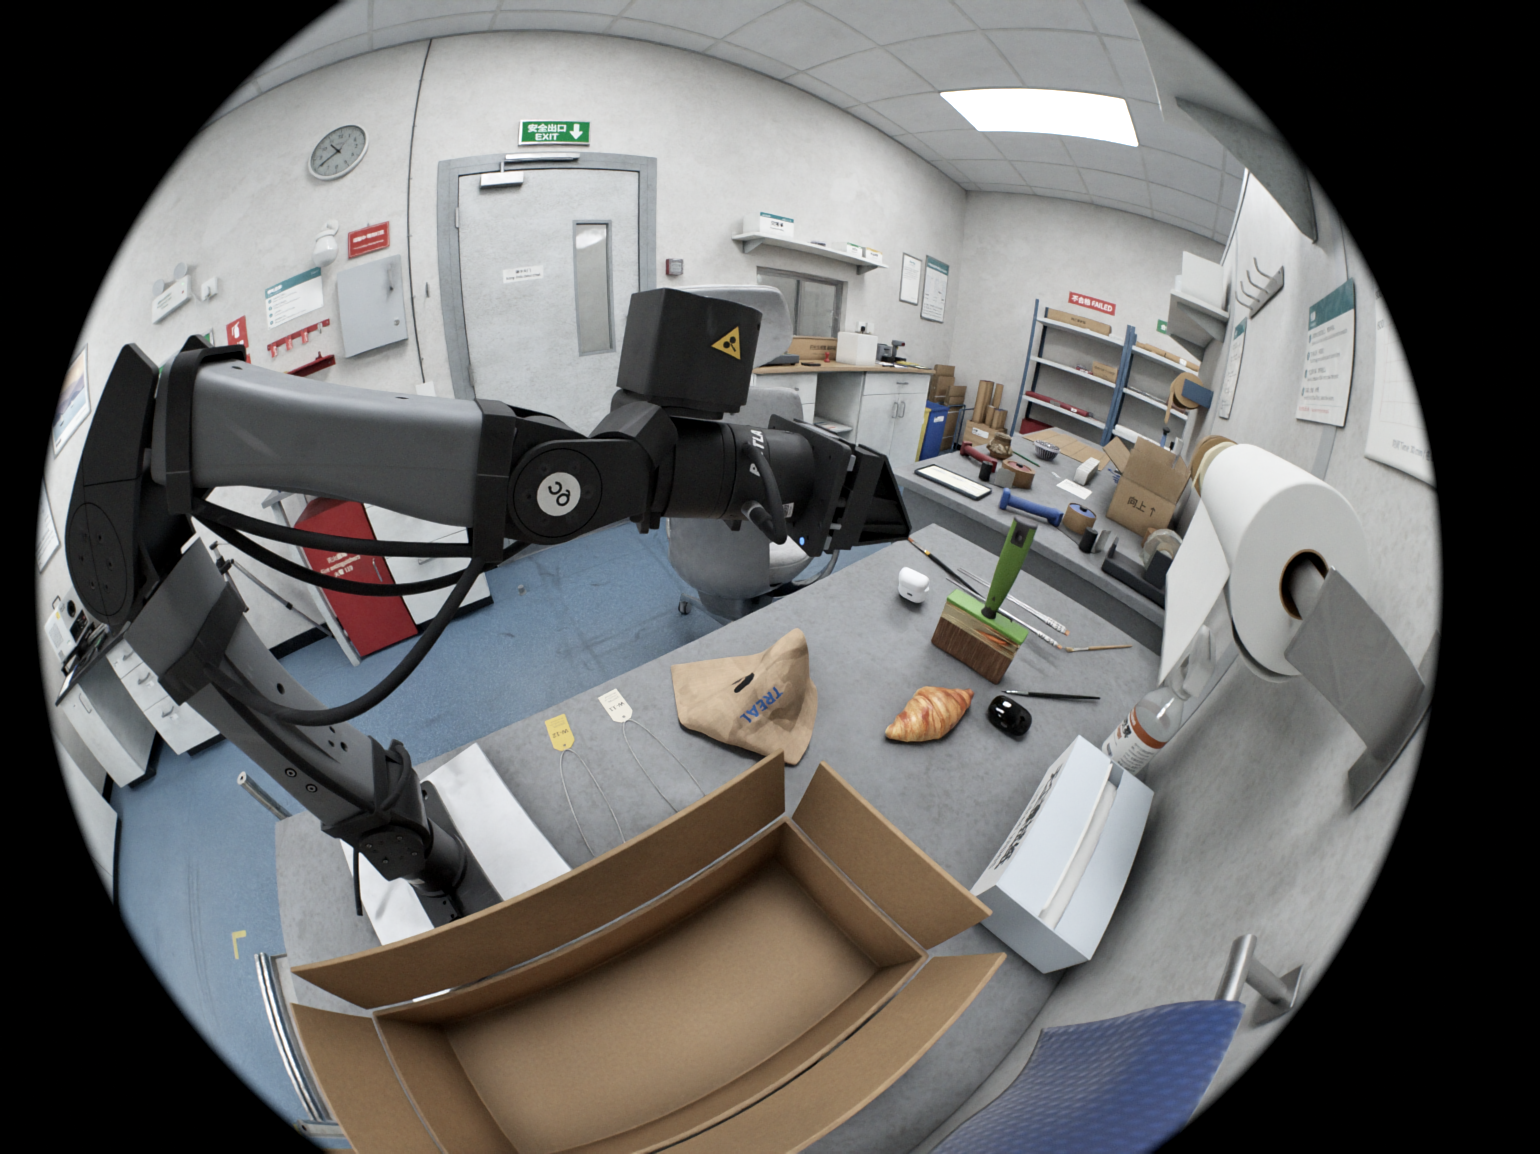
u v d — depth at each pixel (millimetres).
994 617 485
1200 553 200
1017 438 1533
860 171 2052
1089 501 985
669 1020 202
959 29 502
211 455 65
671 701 484
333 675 1358
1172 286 1615
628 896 202
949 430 3943
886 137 1944
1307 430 138
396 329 1181
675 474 219
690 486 226
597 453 178
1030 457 1294
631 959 243
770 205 1920
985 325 3337
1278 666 99
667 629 1762
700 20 729
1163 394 2156
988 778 388
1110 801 290
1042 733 428
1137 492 795
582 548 2288
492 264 1337
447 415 134
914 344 3372
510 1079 129
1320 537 65
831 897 260
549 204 1312
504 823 322
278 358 875
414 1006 119
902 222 2519
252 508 1045
